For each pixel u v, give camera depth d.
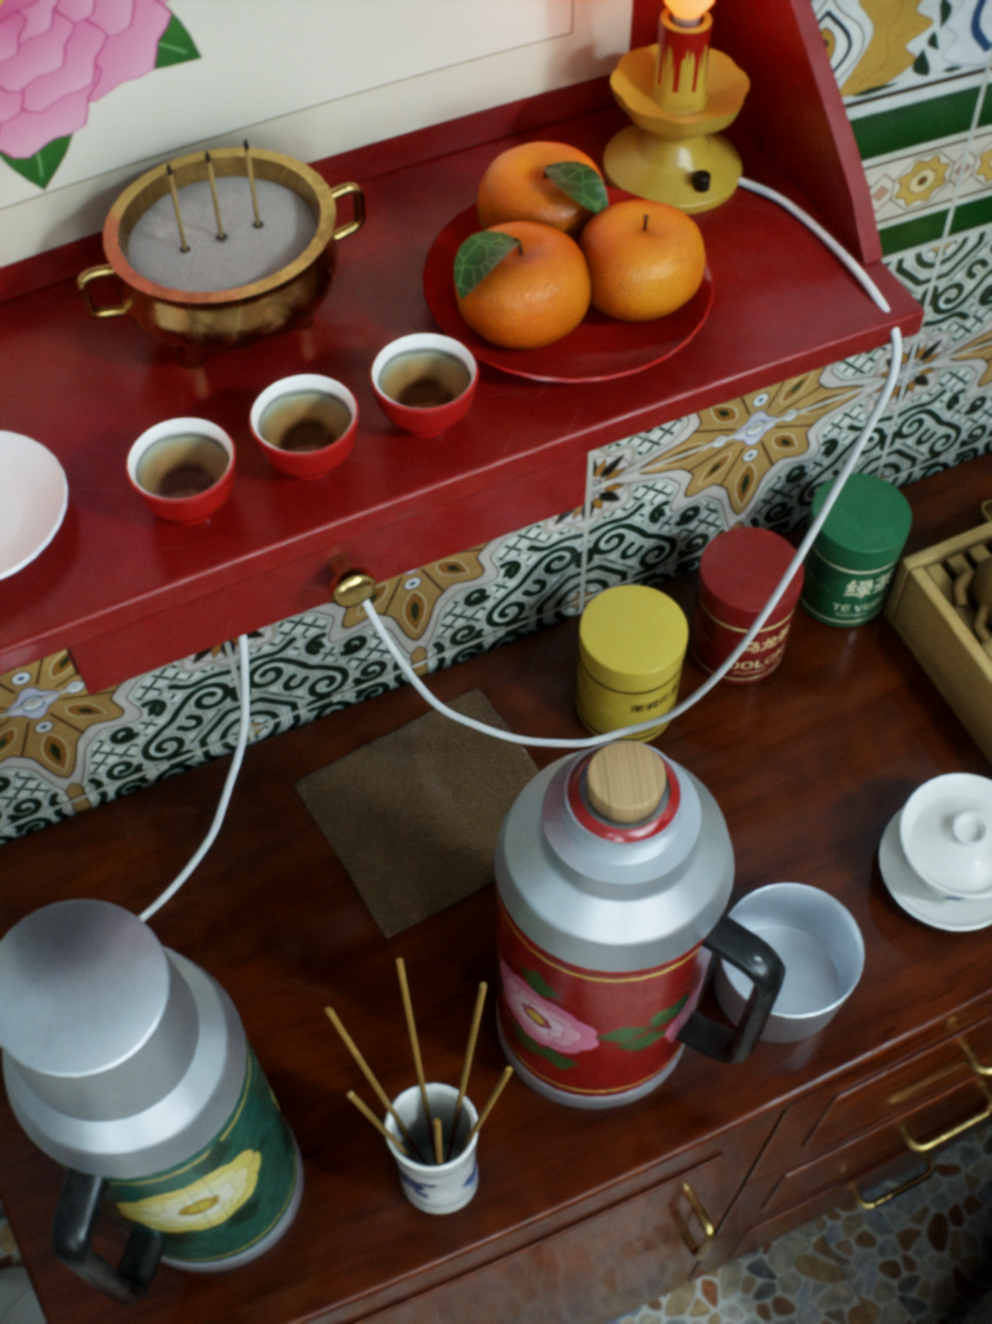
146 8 0.685
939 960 1.140
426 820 1.202
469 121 0.828
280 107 0.766
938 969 1.136
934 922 1.138
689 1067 1.099
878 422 1.288
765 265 0.795
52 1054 0.722
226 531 0.704
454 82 0.801
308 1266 1.022
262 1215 0.971
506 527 0.797
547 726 1.250
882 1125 1.387
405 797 1.214
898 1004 1.122
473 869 1.181
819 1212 1.682
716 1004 1.125
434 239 0.805
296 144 0.789
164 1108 0.785
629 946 0.848
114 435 0.735
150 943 0.754
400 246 0.802
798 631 1.297
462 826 1.199
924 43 0.948
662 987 0.903
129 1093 0.750
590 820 0.818
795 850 1.190
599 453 1.151
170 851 1.191
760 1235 1.612
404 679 1.277
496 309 0.715
